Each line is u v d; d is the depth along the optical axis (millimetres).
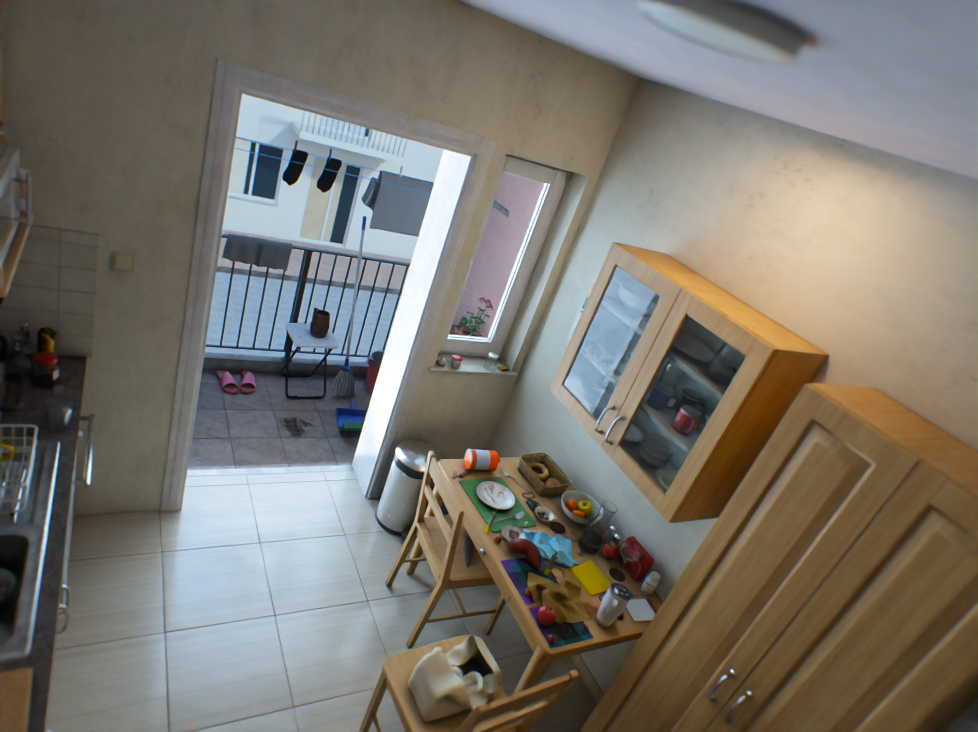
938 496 1473
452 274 3120
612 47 1983
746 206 2436
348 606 3004
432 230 3129
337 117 2489
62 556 1750
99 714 2246
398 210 3930
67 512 1882
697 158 2655
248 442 3806
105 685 2337
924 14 560
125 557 2837
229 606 2794
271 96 2336
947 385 1821
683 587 2092
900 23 613
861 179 2065
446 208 3010
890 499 1561
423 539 2922
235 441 3775
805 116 1855
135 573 2783
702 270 2600
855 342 2051
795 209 2259
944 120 1051
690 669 2050
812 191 2208
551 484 3067
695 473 2183
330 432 4167
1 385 2101
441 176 3076
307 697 2551
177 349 2722
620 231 3034
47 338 2348
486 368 3605
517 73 2713
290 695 2535
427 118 2648
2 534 1749
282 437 3955
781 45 809
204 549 3016
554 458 3375
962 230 1810
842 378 2081
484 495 2864
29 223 1976
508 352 3712
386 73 2480
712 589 1996
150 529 3014
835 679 1652
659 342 2359
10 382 2287
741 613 1902
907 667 1514
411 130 2632
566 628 2335
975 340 1768
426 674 2163
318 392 4538
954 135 1168
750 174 2428
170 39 2120
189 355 2746
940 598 1459
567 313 3350
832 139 2156
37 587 1645
